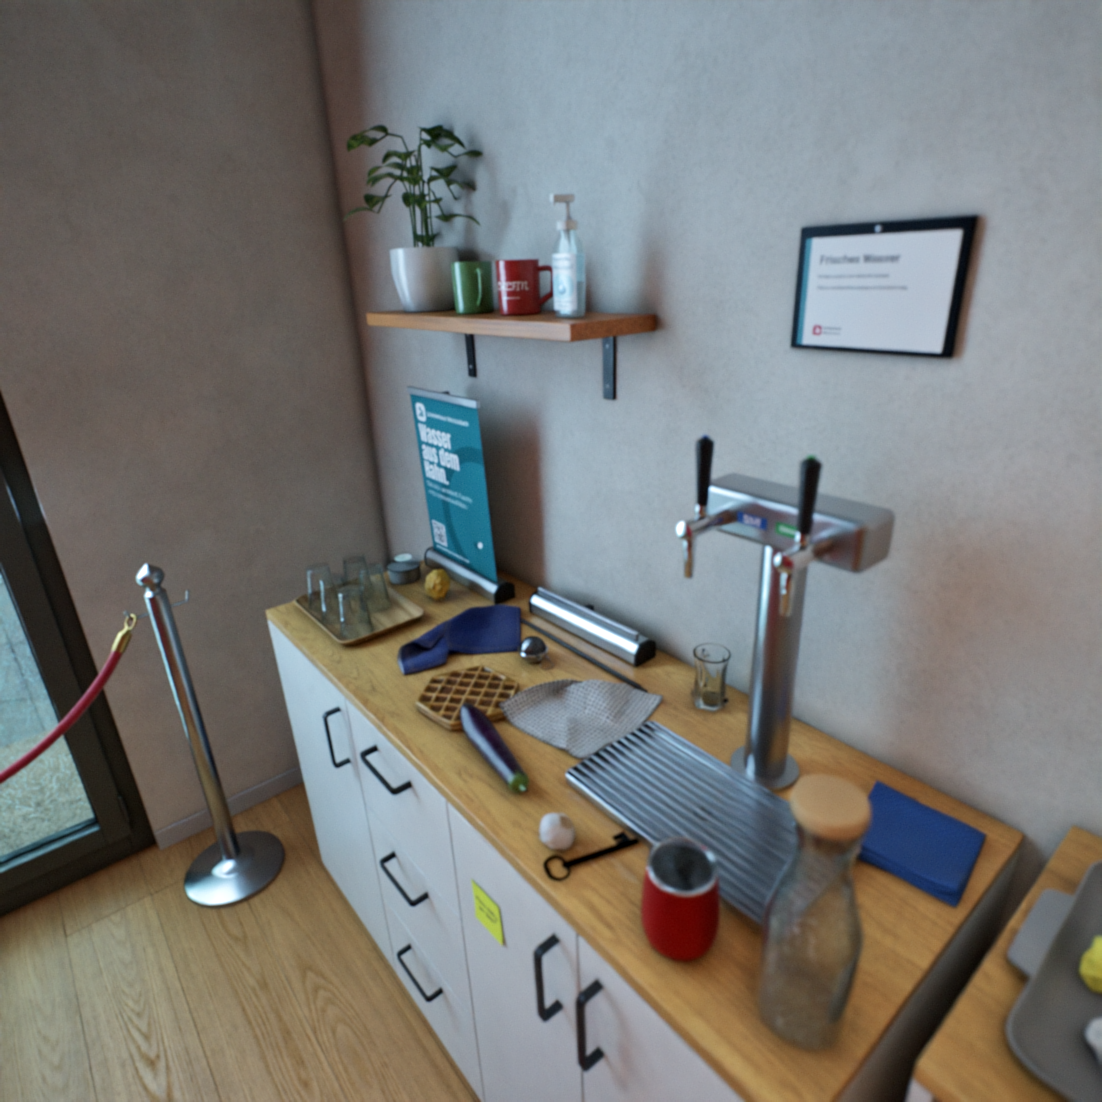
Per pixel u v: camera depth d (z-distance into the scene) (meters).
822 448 1.021
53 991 1.737
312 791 1.823
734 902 0.857
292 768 2.378
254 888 1.984
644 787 1.050
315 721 1.588
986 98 0.755
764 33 0.919
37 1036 1.635
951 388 0.863
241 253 1.844
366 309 2.017
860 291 0.906
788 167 0.944
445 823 1.111
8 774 1.562
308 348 2.024
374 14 1.584
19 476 1.698
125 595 1.892
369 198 1.506
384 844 1.425
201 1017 1.661
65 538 1.766
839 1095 0.671
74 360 1.677
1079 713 0.853
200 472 1.929
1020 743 0.918
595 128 1.182
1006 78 0.737
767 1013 0.734
